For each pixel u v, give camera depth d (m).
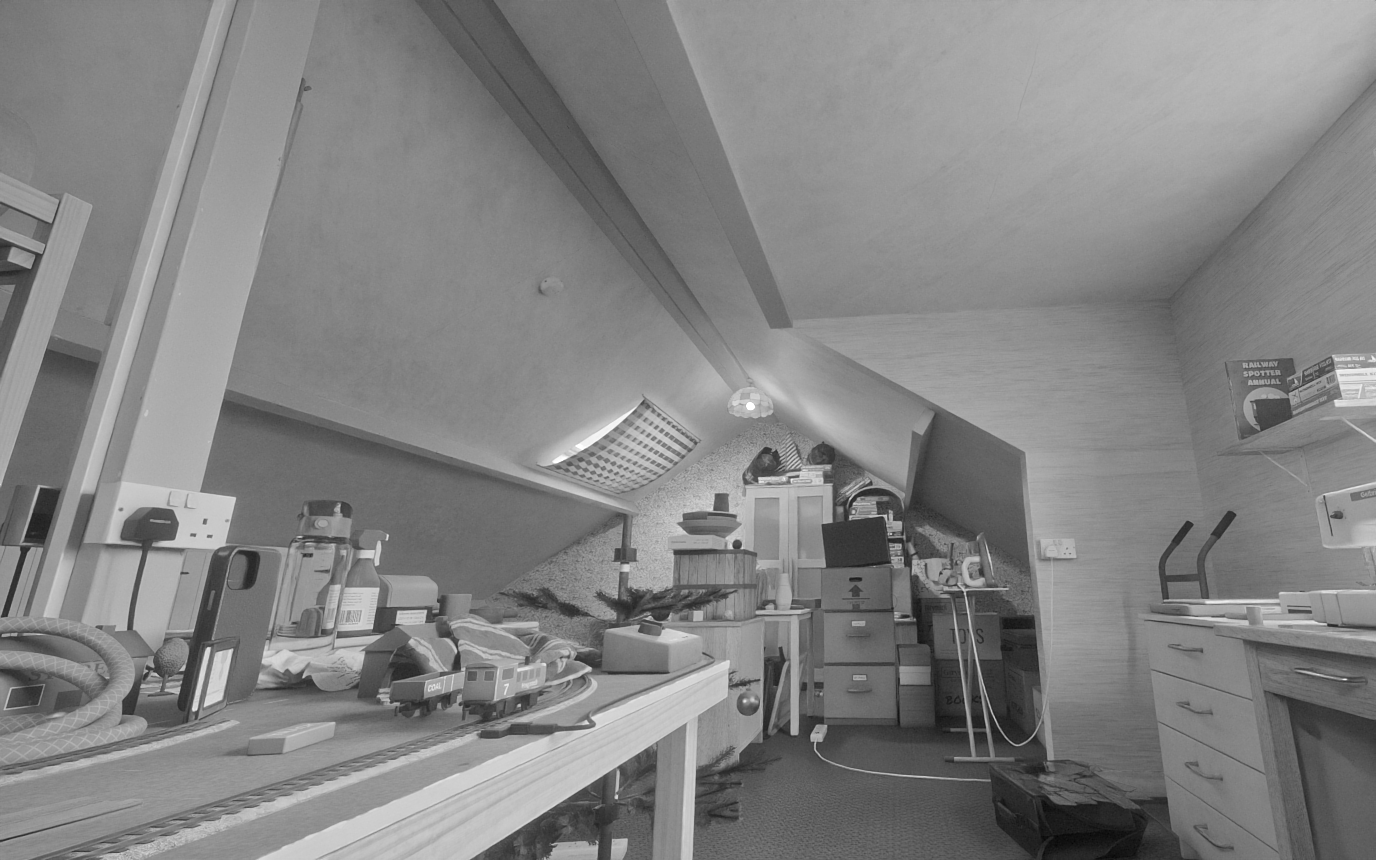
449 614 1.704
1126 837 1.788
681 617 3.217
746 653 3.073
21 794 0.338
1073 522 2.645
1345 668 1.047
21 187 0.832
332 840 0.283
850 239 2.331
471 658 0.682
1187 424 2.698
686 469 6.089
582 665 0.748
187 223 0.945
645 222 2.804
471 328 2.919
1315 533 1.921
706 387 4.846
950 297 2.805
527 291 2.924
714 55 1.525
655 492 6.063
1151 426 2.712
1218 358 2.444
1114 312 2.858
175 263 0.928
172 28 1.524
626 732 0.594
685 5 1.394
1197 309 2.594
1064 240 2.358
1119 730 2.431
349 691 0.696
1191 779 1.711
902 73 1.586
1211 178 2.012
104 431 0.855
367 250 2.298
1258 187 2.061
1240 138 1.834
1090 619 2.542
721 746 2.822
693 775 0.862
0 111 1.477
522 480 4.142
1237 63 1.570
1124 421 2.729
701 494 6.010
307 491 3.224
